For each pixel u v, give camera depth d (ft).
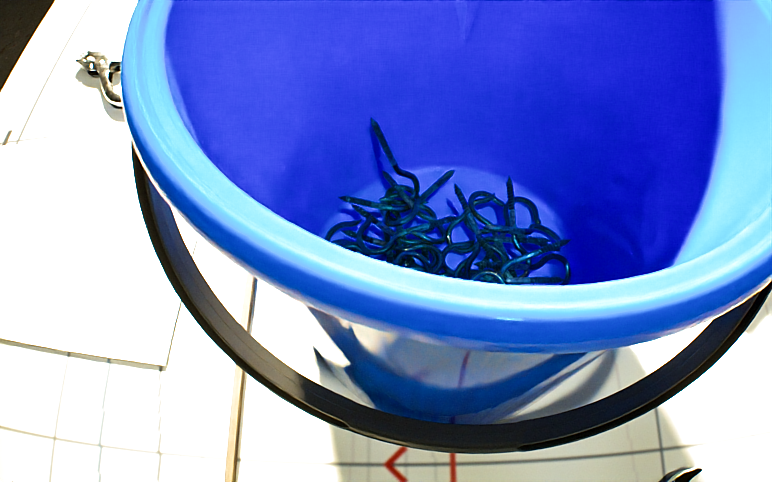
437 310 0.388
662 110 0.930
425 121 1.353
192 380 1.239
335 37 1.035
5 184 1.528
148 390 1.224
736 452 1.131
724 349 0.823
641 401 0.900
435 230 1.413
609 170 1.154
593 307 0.388
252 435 1.179
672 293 0.392
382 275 0.412
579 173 1.262
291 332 1.302
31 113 1.697
